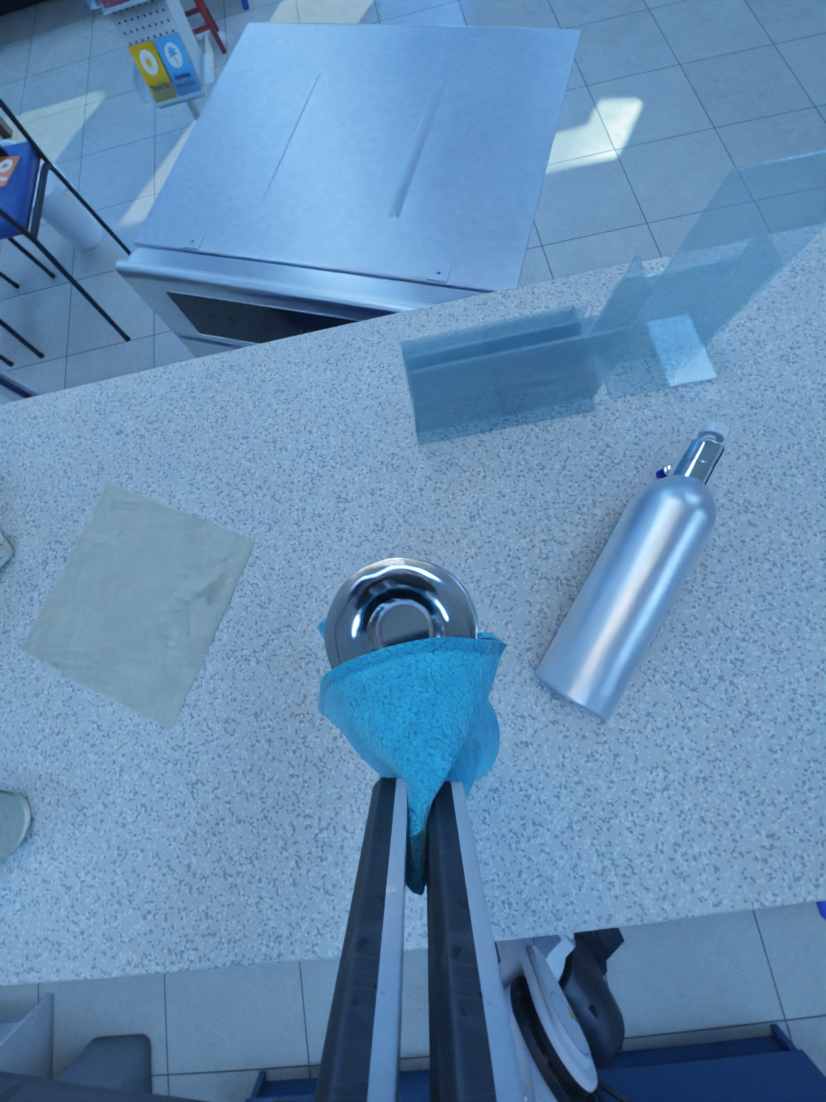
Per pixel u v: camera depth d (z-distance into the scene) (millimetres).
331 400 431
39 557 427
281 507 409
